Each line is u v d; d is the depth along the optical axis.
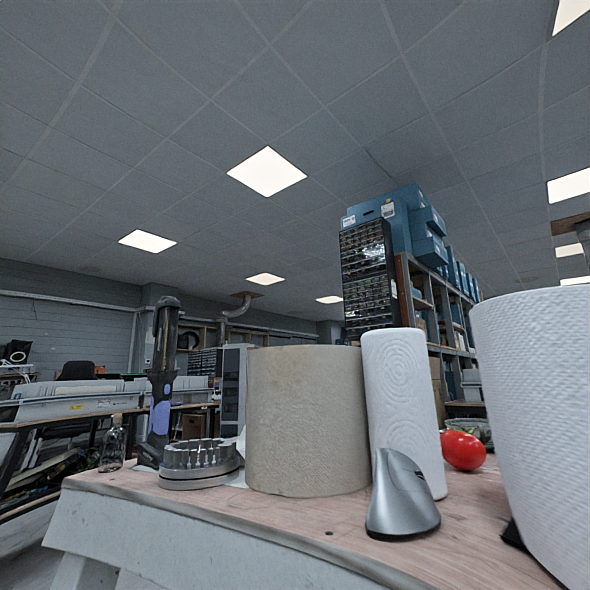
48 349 5.334
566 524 0.286
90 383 2.423
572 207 4.128
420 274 2.896
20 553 2.495
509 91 2.447
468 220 4.329
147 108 2.456
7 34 2.127
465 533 0.347
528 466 0.304
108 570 0.568
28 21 2.049
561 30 2.159
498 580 0.290
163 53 2.079
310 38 1.999
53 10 1.978
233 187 3.448
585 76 2.467
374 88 2.337
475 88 2.384
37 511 3.120
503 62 2.248
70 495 0.598
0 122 2.684
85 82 2.289
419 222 2.652
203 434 3.384
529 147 3.019
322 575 0.319
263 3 1.839
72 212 3.868
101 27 1.993
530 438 0.301
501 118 2.667
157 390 0.677
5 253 5.012
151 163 3.050
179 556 0.426
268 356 0.509
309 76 2.232
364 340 0.504
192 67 2.156
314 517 0.378
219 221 4.146
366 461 0.491
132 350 6.279
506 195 3.765
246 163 3.068
